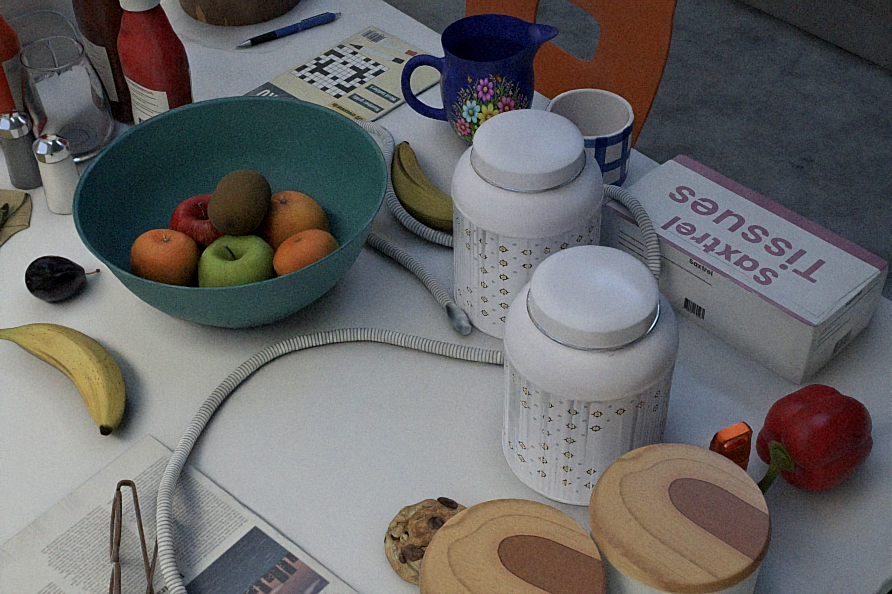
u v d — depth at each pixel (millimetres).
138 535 923
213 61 1430
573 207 985
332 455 983
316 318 1102
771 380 1030
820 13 2770
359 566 904
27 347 1046
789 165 2453
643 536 804
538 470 930
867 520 922
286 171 1187
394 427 1003
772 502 936
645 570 784
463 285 1070
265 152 1187
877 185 2397
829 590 877
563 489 930
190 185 1179
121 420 1017
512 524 814
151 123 1143
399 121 1329
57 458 989
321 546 918
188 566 901
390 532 913
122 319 1108
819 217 2330
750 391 1022
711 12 2905
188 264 1062
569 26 2876
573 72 1657
